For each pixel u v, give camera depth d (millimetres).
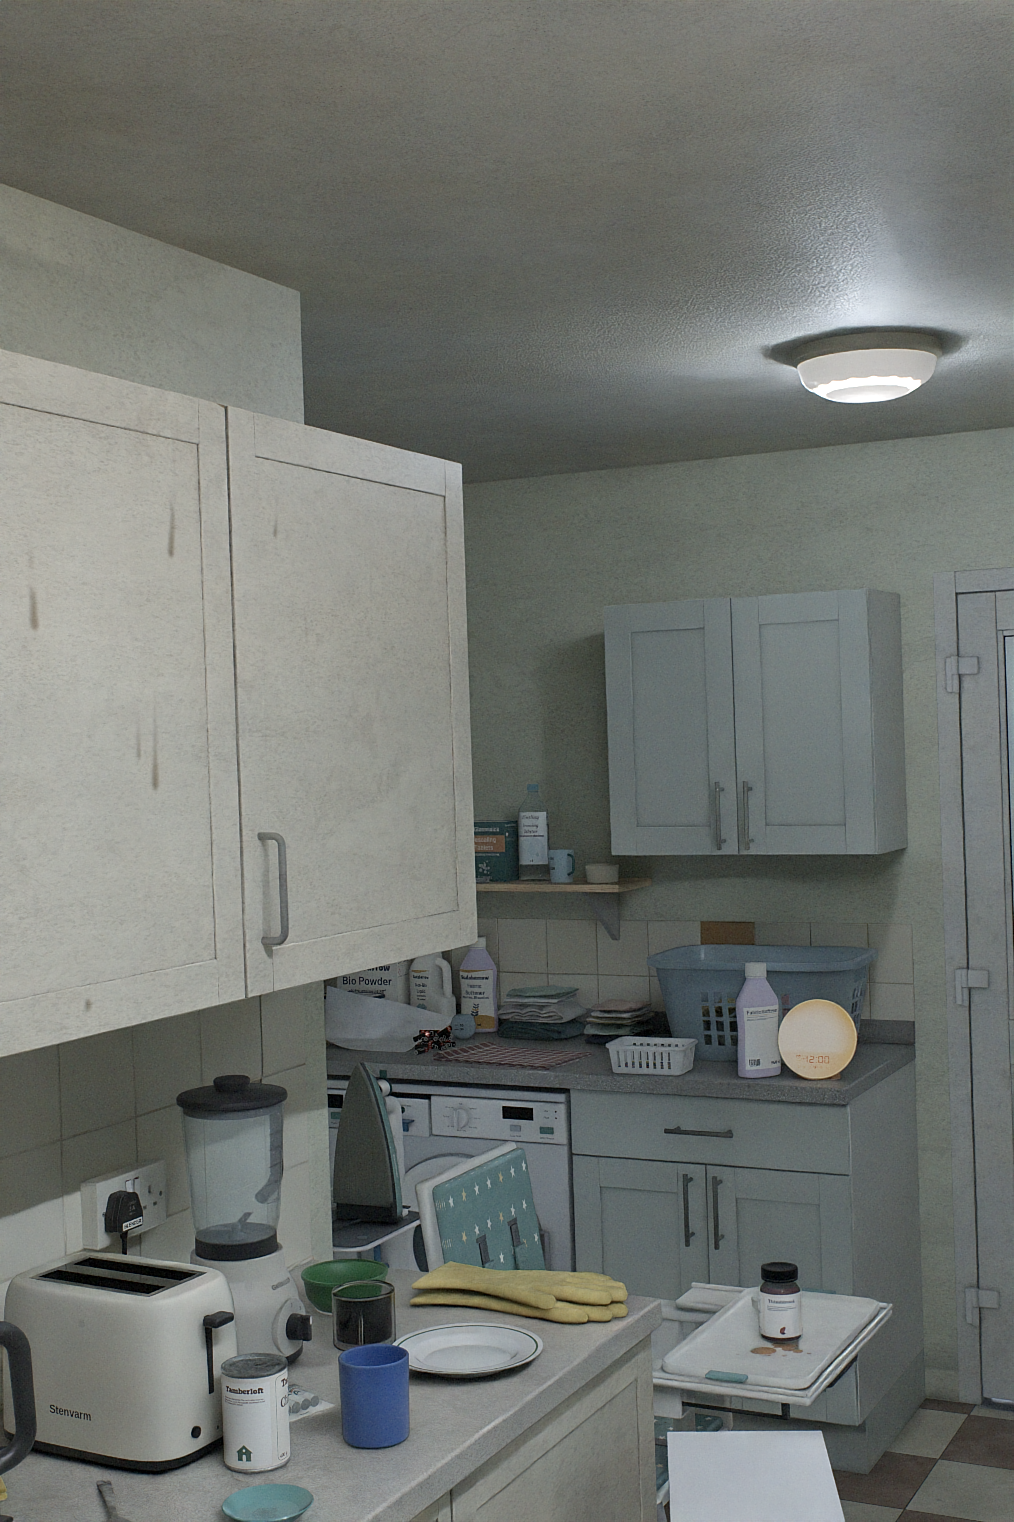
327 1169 2985
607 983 5098
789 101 2158
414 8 1849
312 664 2399
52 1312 2128
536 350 3488
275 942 2265
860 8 1888
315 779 2398
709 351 3550
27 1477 2077
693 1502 2276
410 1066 4668
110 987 2018
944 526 4659
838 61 2035
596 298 3092
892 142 2322
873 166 2419
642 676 4717
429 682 2673
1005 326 3417
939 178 2481
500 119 2187
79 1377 2106
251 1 1819
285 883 2260
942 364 3755
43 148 2237
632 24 1910
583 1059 4655
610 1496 2533
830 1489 2301
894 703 4636
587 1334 2508
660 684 4696
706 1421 3109
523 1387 2311
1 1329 1961
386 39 1928
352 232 2646
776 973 4466
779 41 1970
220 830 2206
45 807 1937
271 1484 1991
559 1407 2391
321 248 2726
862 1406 4234
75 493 1993
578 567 5111
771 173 2434
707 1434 2495
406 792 2606
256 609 2284
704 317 3260
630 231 2690
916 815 4707
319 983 2979
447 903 2704
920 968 4711
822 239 2769
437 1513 2103
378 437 4413
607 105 2151
